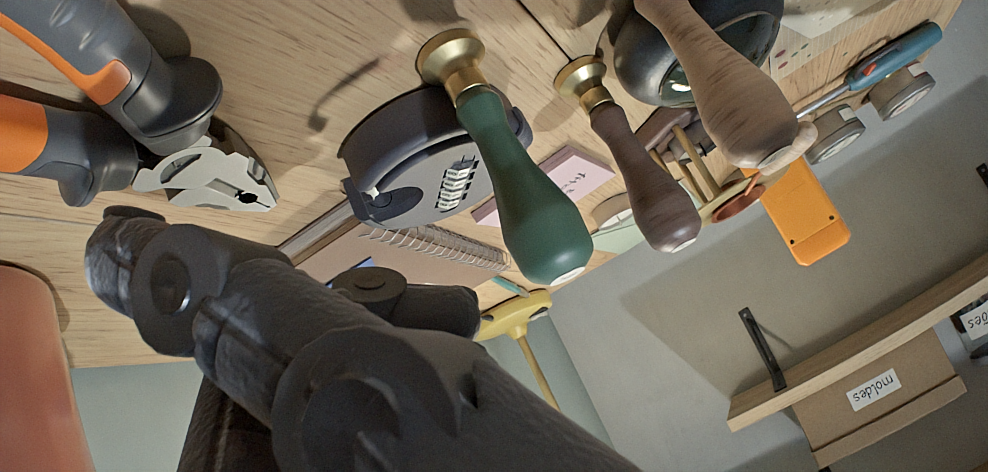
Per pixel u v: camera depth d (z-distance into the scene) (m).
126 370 0.334
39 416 0.155
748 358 0.906
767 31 0.200
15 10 0.079
